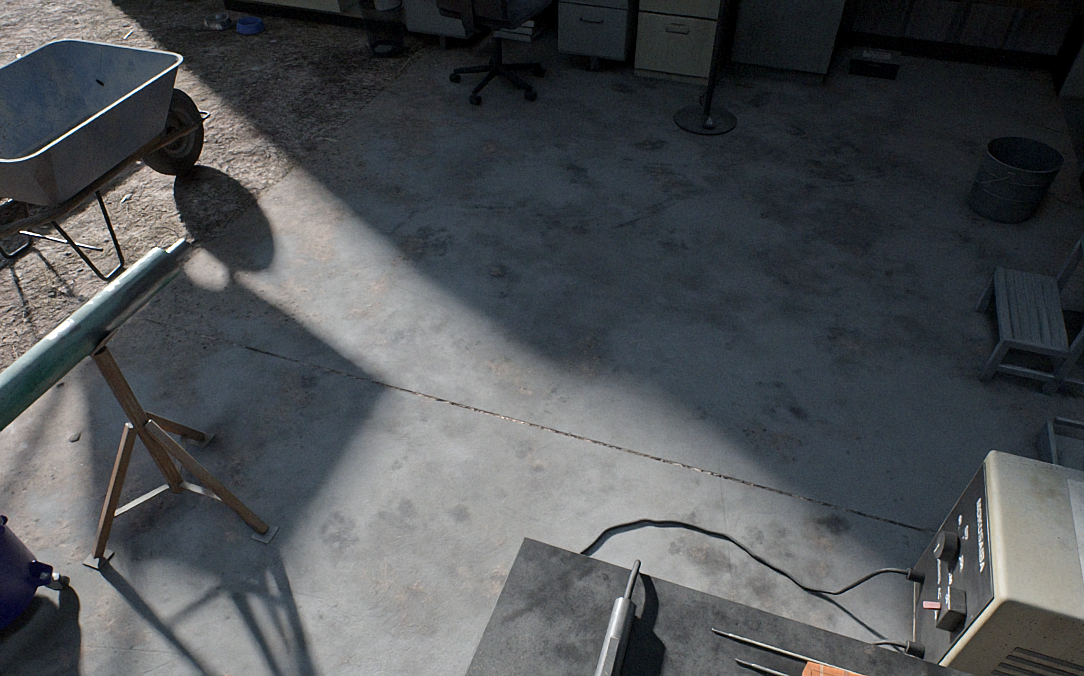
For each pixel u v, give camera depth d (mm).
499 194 3530
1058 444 2407
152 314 2934
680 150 3807
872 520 2243
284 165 3734
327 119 4074
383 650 1970
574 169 3684
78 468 2401
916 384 2638
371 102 4209
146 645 1983
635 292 3011
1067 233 3271
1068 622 1370
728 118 4001
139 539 2213
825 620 2020
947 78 4368
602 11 4152
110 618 2038
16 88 3113
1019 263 3124
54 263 3174
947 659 1585
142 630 2013
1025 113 4056
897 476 2357
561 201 3484
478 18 3903
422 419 2540
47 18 5131
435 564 2149
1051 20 4274
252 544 2199
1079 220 3340
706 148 3820
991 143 3330
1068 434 2472
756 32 4213
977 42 4465
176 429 2234
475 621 2026
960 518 1705
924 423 2511
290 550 2184
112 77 3278
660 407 2571
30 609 2057
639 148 3825
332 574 2128
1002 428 2492
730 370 2695
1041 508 1528
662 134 3926
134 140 3075
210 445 2465
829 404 2575
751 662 1113
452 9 3882
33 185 2699
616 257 3176
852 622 2016
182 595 2085
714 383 2650
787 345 2785
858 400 2587
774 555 2162
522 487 2338
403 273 3109
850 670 1104
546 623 1159
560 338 2822
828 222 3346
